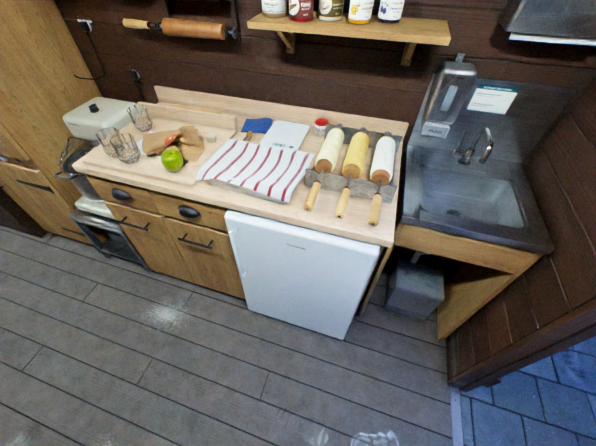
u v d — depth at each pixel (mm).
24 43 1214
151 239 1407
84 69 1480
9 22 1151
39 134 1349
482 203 1148
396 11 836
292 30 882
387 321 1567
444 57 972
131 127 1273
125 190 1151
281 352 1459
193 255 1385
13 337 1520
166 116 1308
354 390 1341
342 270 995
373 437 1221
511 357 991
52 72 1341
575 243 803
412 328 1540
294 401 1313
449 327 1392
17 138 1268
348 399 1317
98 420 1268
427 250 1036
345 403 1307
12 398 1328
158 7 1158
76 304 1646
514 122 1039
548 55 884
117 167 1073
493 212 1114
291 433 1233
